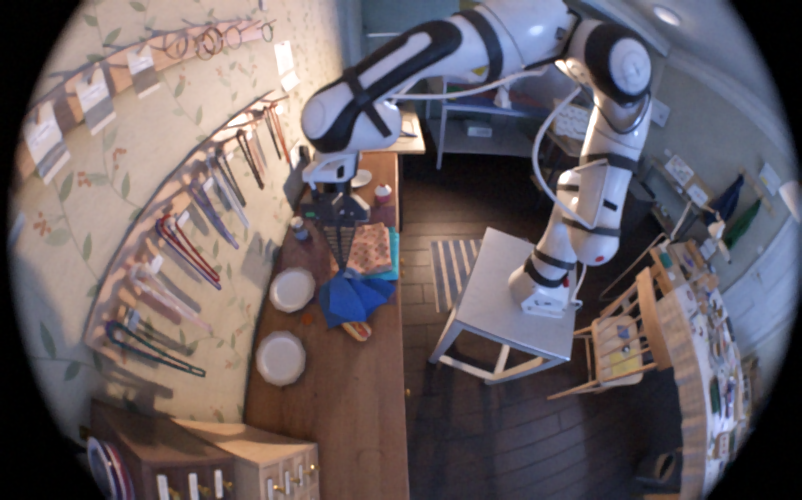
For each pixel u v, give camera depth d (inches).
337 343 21.87
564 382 40.96
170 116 9.36
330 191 16.64
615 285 58.14
